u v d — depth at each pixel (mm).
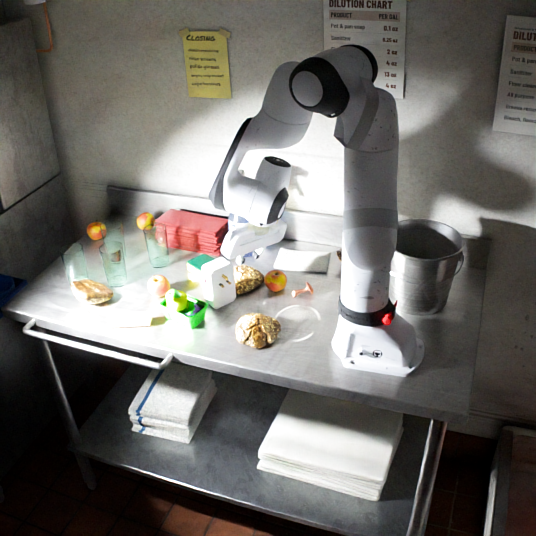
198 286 1710
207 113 1801
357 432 1882
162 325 1565
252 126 1289
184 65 1740
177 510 2074
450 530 1955
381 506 1774
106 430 2073
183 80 1768
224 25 1631
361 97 1111
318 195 1821
